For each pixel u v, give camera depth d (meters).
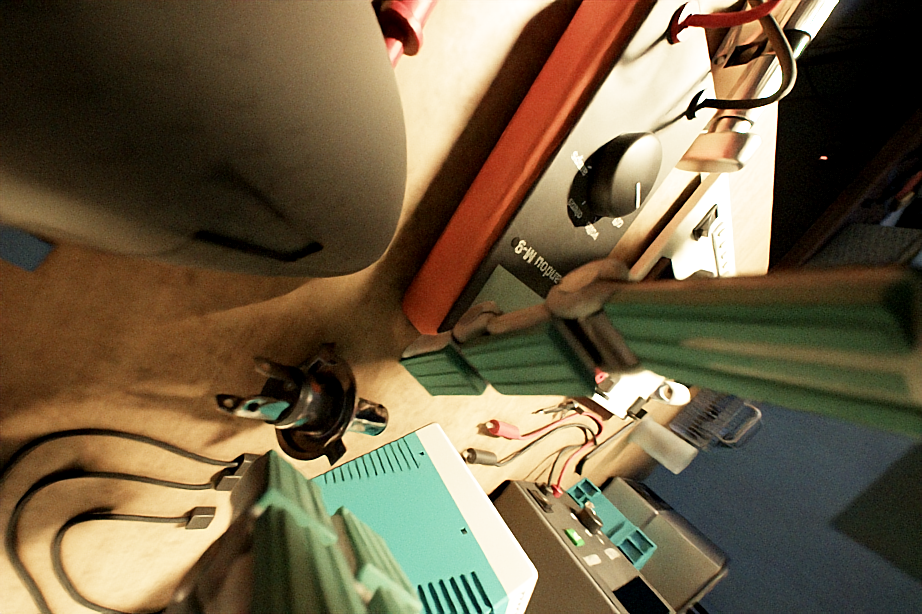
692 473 1.179
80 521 0.118
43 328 0.089
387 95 0.069
